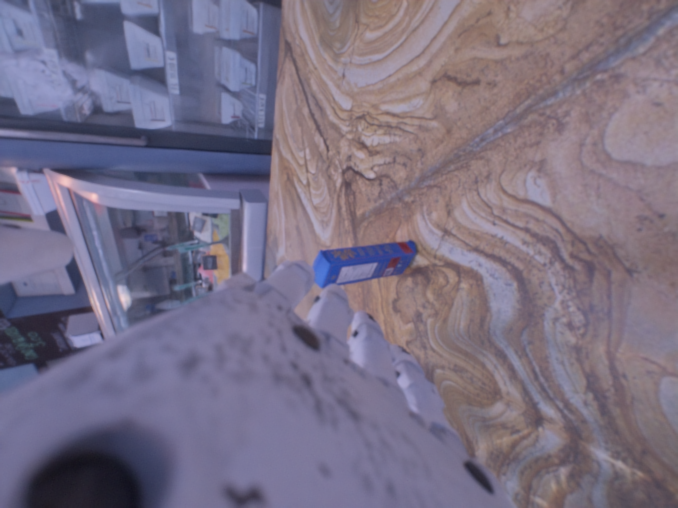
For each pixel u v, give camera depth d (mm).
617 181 161
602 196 168
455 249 261
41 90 696
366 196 371
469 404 266
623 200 160
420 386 94
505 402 234
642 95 149
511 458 235
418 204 294
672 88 140
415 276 309
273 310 50
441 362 290
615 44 156
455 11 235
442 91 255
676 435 152
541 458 214
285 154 607
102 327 1293
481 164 230
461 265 257
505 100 209
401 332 339
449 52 244
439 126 261
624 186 159
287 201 627
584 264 179
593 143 169
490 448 251
